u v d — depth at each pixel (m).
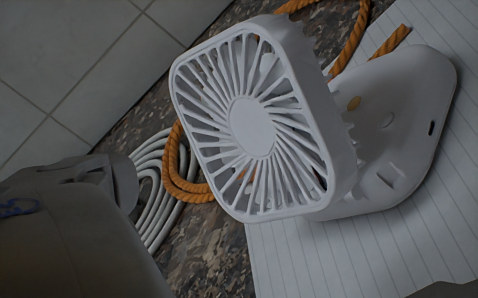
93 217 0.151
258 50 0.331
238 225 0.476
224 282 0.447
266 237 0.440
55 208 0.156
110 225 0.149
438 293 0.166
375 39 0.484
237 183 0.402
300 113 0.327
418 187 0.362
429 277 0.320
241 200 0.397
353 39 0.495
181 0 0.752
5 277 0.131
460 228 0.324
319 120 0.323
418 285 0.322
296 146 0.340
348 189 0.338
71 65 0.776
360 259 0.362
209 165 0.391
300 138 0.335
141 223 0.587
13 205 0.161
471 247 0.312
